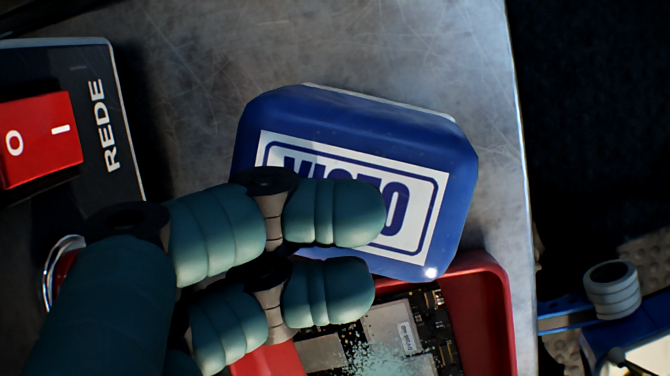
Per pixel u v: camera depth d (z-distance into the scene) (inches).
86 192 6.11
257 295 4.28
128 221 3.69
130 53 7.87
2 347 4.37
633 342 28.65
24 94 5.07
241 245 4.05
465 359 8.16
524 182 7.49
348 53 7.42
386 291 8.07
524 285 7.85
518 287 7.87
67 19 7.89
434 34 7.18
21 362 4.58
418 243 4.88
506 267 7.82
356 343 8.25
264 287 4.30
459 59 7.21
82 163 6.10
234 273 4.53
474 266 7.00
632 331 29.52
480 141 7.44
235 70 7.71
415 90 7.41
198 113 7.95
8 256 4.67
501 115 7.31
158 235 3.61
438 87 7.35
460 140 4.86
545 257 41.37
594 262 40.81
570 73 37.70
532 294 7.88
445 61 7.25
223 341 4.08
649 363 28.32
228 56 7.67
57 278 5.15
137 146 8.22
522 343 8.08
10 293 4.62
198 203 3.98
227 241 3.97
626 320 30.85
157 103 8.00
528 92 38.54
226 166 8.08
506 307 7.07
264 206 4.17
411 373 8.19
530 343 8.06
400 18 7.20
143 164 8.28
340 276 4.38
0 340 4.36
